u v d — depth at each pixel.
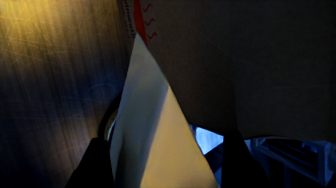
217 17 0.181
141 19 0.270
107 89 0.345
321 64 0.166
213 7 0.180
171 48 0.234
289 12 0.161
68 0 0.292
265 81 0.184
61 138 0.319
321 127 0.182
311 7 0.155
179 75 0.239
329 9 0.152
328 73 0.166
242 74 0.187
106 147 0.105
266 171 2.845
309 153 2.312
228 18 0.175
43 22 0.281
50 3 0.281
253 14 0.169
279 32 0.168
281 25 0.166
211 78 0.206
